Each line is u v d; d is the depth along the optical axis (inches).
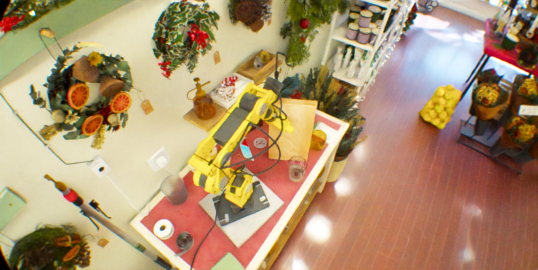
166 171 42.86
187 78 37.50
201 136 47.12
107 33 24.44
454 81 109.11
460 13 156.20
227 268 34.44
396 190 75.30
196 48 32.58
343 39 73.14
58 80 19.90
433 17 149.00
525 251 61.93
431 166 80.73
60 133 24.51
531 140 64.90
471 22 148.84
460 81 109.32
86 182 29.83
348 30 71.18
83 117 24.07
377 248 64.68
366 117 93.89
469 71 114.58
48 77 19.39
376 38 69.15
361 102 98.87
